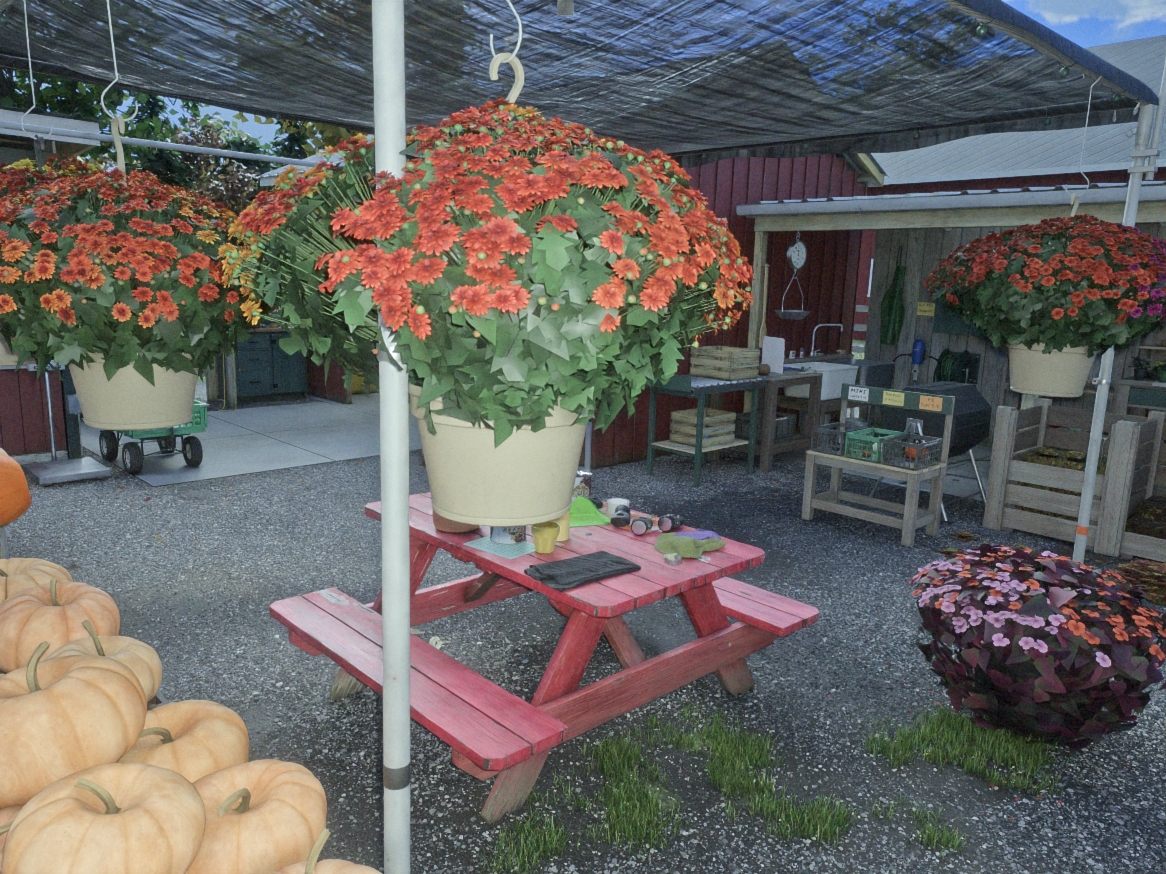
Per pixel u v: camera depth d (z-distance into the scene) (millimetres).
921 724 3293
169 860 1147
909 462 5516
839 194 9482
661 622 4228
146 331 1833
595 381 1217
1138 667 2942
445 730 2478
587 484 3627
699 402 6818
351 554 5072
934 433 6174
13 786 1287
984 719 3357
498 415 1168
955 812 2807
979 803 2855
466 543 3098
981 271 2915
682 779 2926
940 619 3439
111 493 6234
